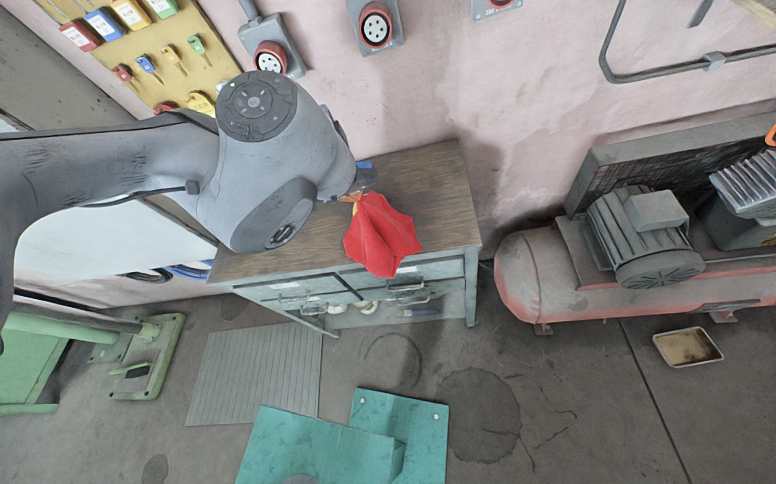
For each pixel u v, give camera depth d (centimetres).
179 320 180.6
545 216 114.2
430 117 73.3
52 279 161.2
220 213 25.6
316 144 25.9
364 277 75.4
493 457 108.5
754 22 55.8
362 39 51.2
